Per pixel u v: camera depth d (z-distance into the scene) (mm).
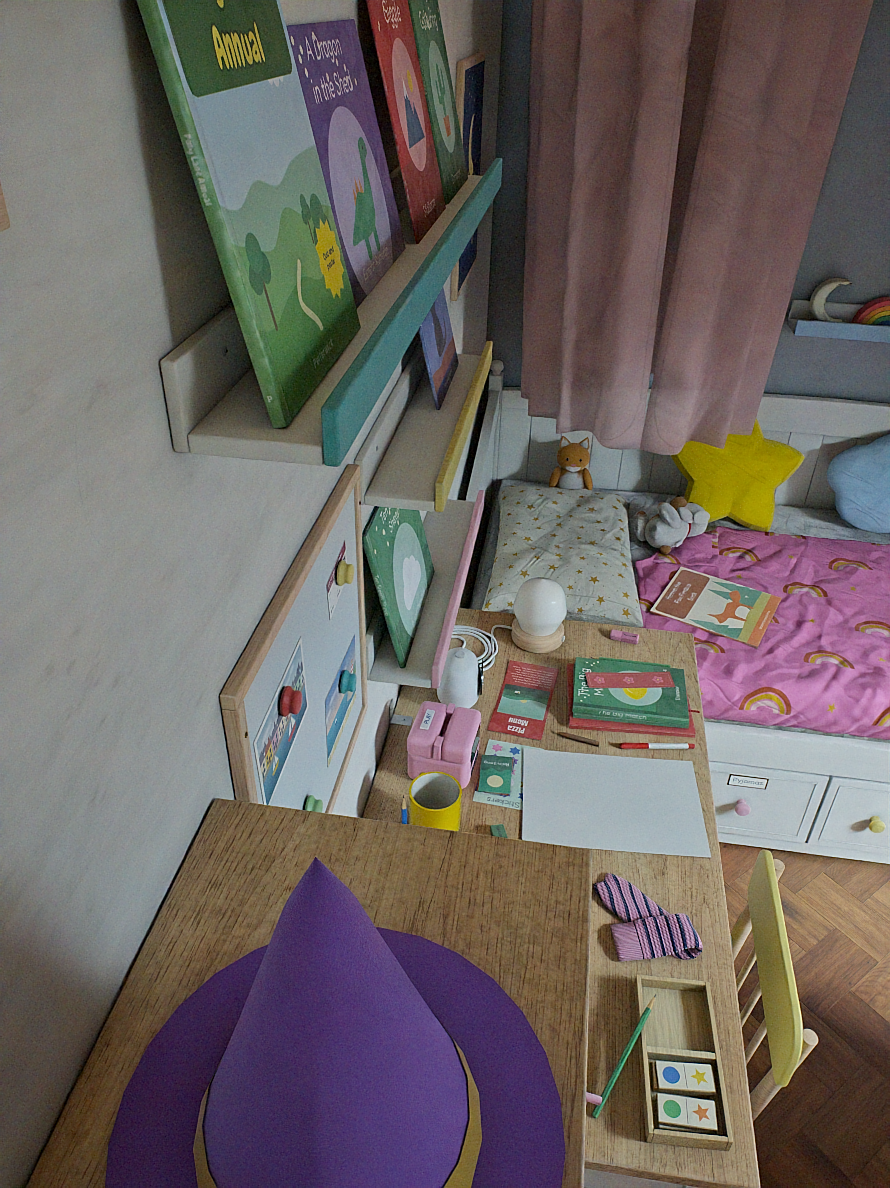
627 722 1629
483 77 1856
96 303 486
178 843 686
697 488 2568
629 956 1236
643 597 2280
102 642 534
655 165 1622
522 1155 520
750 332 1825
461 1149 501
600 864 1376
